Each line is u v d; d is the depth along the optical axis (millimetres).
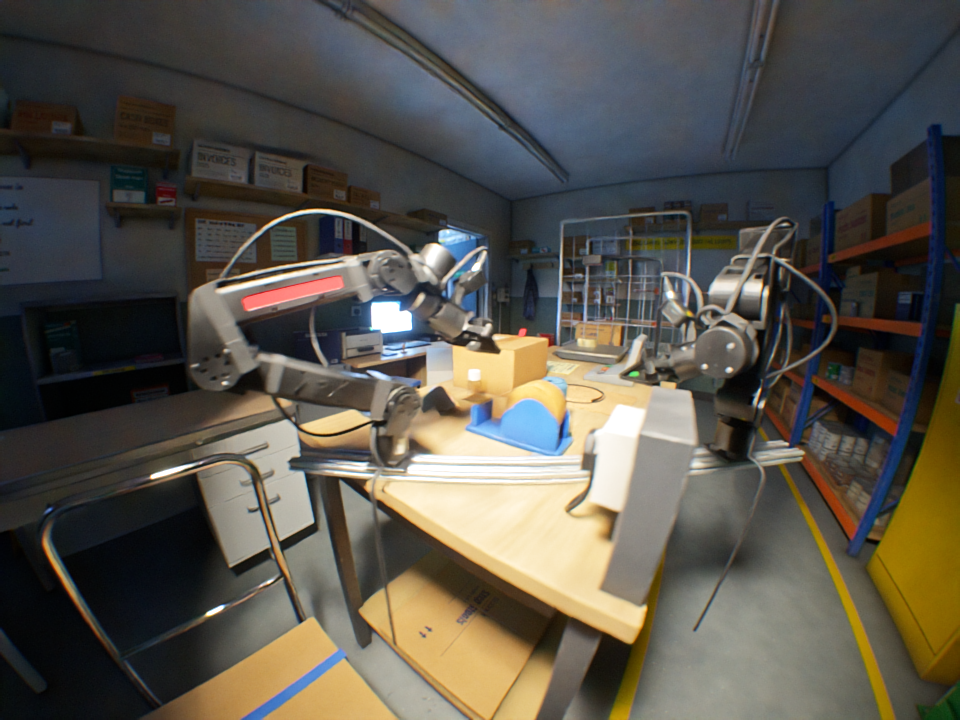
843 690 388
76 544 795
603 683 653
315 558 1179
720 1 827
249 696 379
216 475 894
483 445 589
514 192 4028
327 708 386
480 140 2587
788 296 2384
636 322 3337
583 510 382
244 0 925
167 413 944
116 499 947
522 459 497
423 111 2103
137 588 836
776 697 462
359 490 640
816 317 1586
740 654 625
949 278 619
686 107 1704
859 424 1410
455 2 1095
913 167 642
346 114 2073
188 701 337
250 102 1635
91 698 419
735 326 299
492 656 615
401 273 412
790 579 826
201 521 1299
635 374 454
